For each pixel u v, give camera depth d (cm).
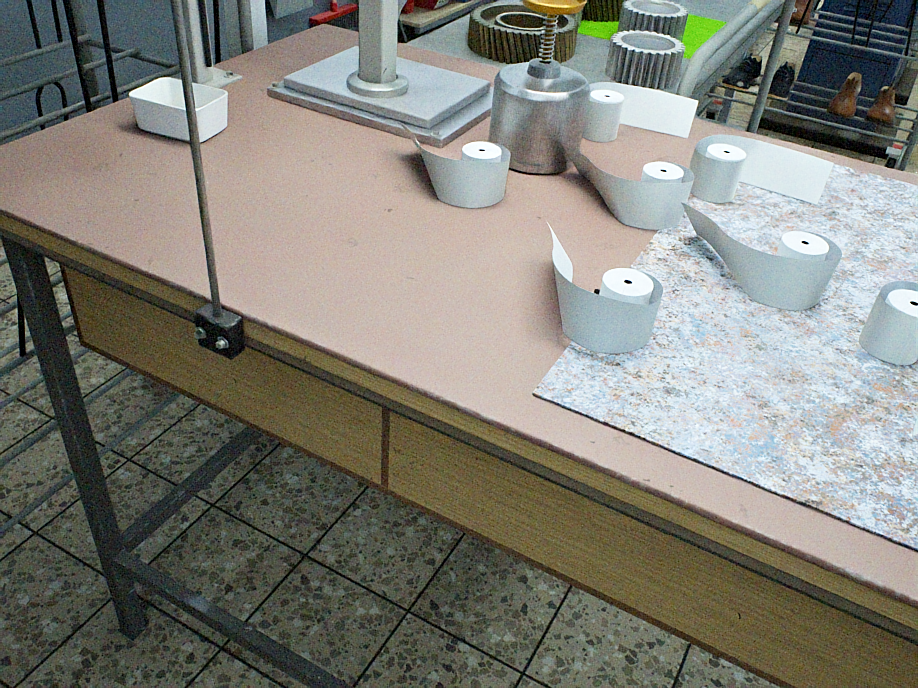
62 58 277.2
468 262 89.7
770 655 79.3
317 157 107.8
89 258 88.6
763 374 76.9
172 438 194.8
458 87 122.8
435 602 163.9
